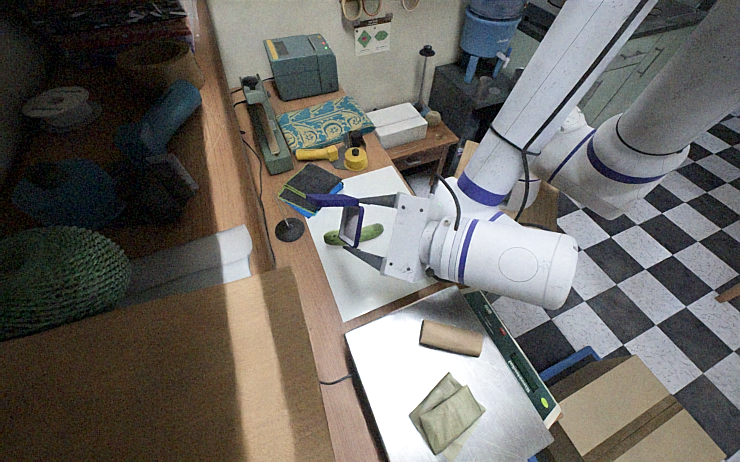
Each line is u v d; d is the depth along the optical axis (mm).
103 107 399
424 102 1766
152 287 247
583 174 620
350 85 1505
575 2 305
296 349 217
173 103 346
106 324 202
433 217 432
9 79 370
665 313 1447
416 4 1277
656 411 883
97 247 209
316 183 832
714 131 2348
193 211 297
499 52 1379
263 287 244
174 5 447
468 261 352
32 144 351
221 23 1081
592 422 863
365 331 504
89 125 375
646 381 931
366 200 482
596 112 1889
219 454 180
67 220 259
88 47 440
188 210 297
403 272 416
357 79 1494
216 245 273
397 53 1471
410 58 1524
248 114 1059
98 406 191
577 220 1781
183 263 262
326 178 845
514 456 408
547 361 1304
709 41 348
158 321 217
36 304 179
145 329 212
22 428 180
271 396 198
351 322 625
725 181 2011
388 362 476
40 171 245
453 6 1396
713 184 1990
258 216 295
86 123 373
